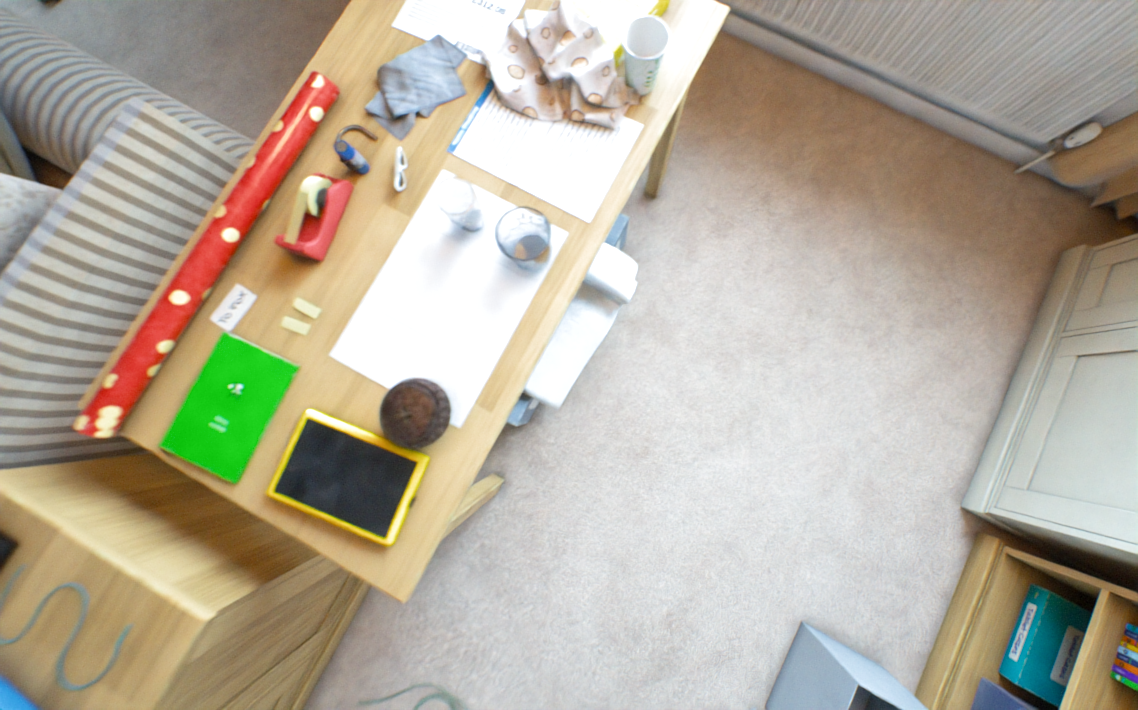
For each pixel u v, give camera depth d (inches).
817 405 59.33
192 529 34.74
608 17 33.05
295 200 33.46
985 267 61.66
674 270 62.24
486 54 33.74
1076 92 51.15
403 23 35.40
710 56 66.87
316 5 69.10
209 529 35.69
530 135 33.88
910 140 64.48
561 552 57.17
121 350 32.01
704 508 57.68
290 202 33.44
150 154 32.59
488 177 33.49
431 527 29.97
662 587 56.39
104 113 40.01
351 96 34.61
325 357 31.72
